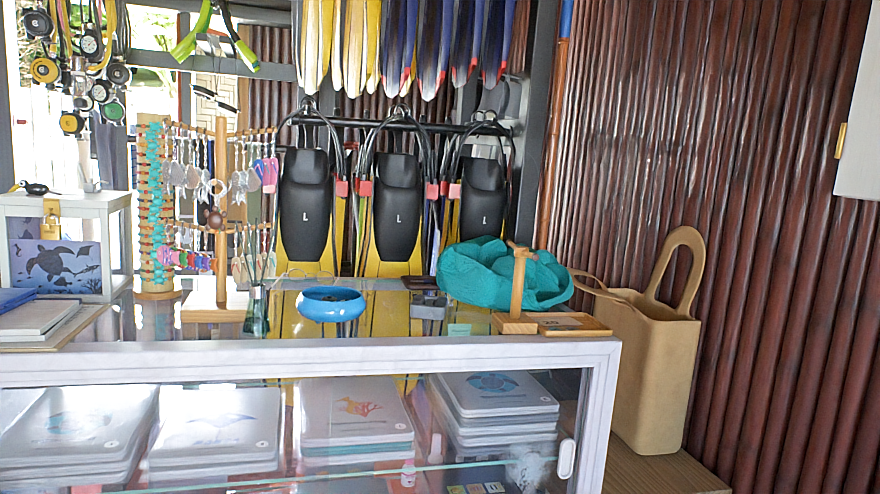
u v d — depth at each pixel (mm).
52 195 937
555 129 1355
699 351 1233
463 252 1111
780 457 1039
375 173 1454
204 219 2180
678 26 1316
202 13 1889
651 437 1194
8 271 906
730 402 1138
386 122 1306
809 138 977
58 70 1665
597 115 1665
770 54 1072
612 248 1573
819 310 951
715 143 1193
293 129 2579
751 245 1101
